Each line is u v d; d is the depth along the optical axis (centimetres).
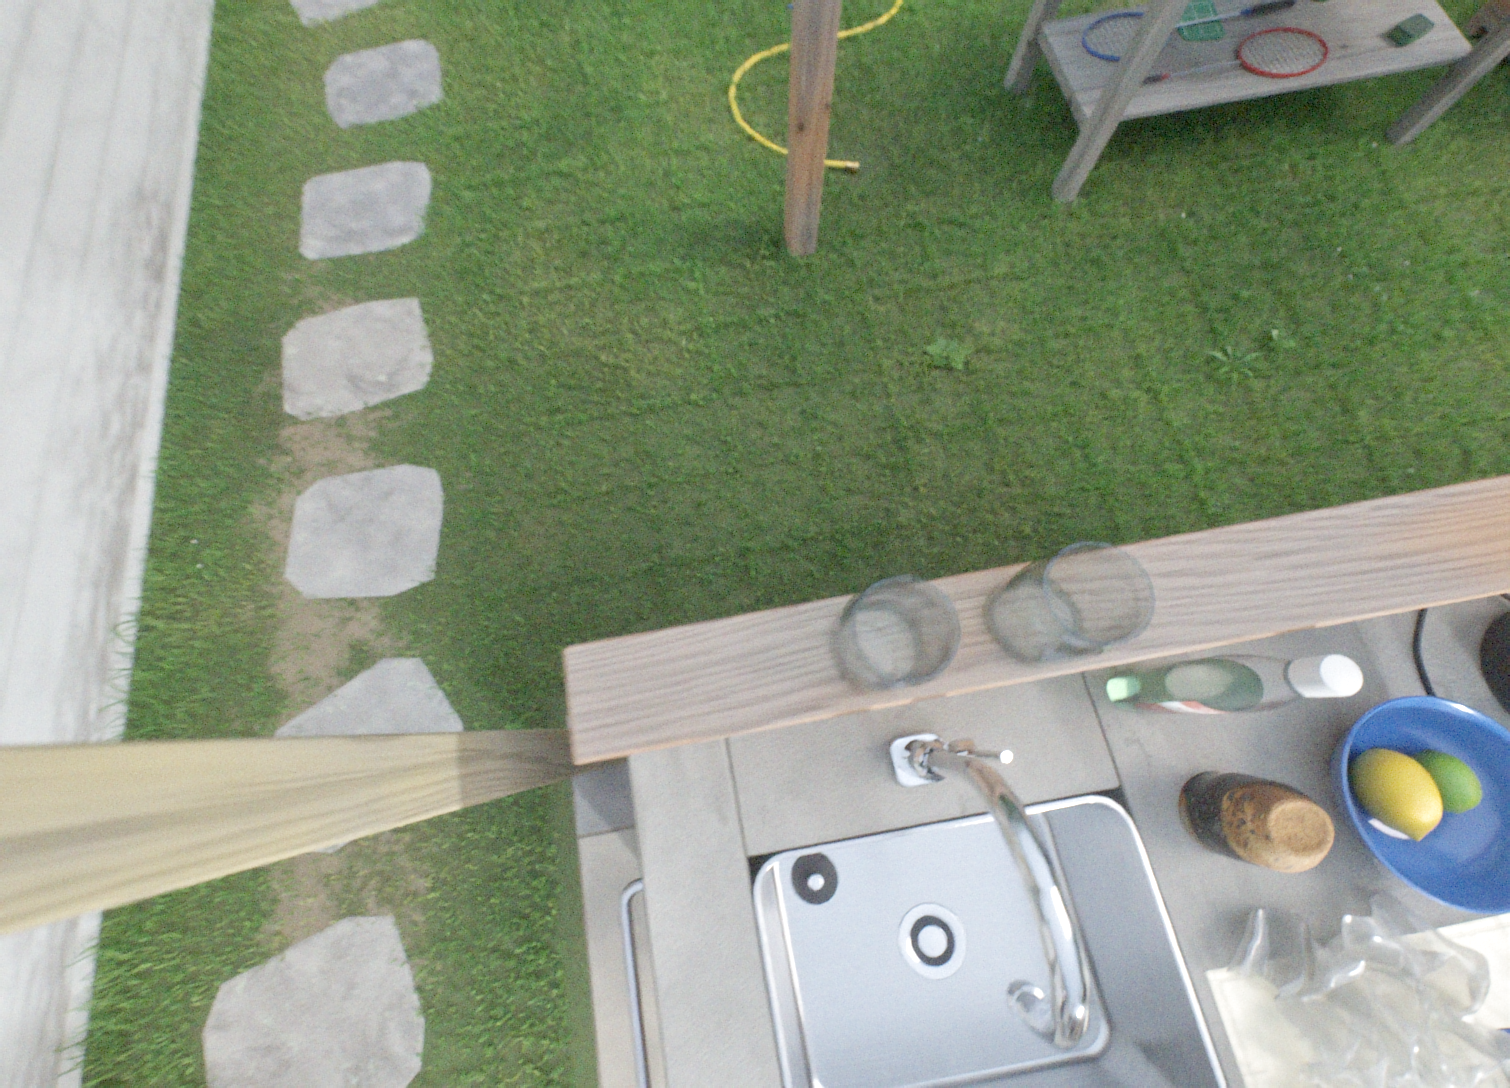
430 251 202.5
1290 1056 56.0
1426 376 174.8
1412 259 185.3
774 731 66.6
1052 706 66.1
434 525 174.7
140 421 181.1
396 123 222.6
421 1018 138.6
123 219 188.1
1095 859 69.4
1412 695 64.9
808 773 65.1
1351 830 58.4
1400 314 180.5
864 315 188.6
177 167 212.6
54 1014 134.7
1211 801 58.4
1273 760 63.6
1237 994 57.6
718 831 63.8
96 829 32.5
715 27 227.3
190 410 187.8
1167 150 203.5
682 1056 58.1
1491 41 173.0
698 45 228.9
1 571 140.2
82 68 184.3
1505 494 47.9
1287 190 195.4
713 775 65.5
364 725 158.7
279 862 149.7
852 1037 73.2
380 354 193.1
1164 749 64.4
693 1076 57.6
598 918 143.0
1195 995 58.0
